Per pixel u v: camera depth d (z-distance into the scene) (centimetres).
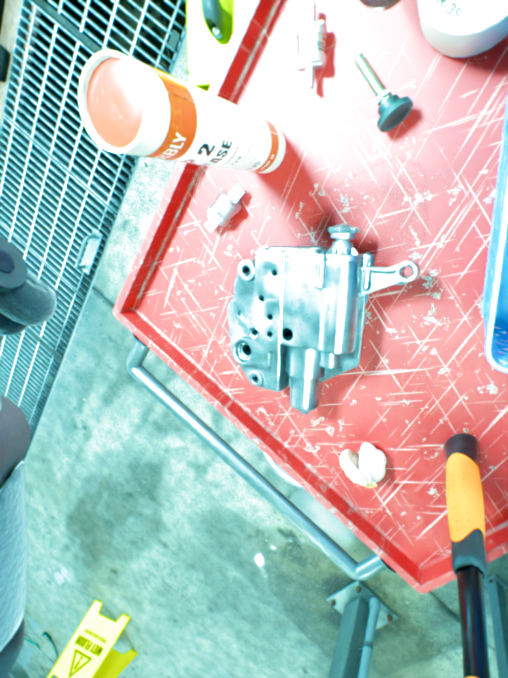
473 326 41.3
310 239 44.9
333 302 39.5
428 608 150.8
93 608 254.4
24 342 195.4
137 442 185.4
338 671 138.4
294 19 38.0
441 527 51.3
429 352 44.0
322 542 57.9
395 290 43.1
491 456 45.4
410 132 37.5
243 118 33.6
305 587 174.3
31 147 150.5
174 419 170.0
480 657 24.2
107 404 184.4
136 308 59.0
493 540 47.4
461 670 155.1
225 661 222.1
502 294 38.6
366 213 41.6
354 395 49.6
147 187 135.3
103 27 165.6
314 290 40.5
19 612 8.6
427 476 49.5
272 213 45.6
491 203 36.9
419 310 42.9
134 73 22.6
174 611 225.1
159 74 24.2
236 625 205.5
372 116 38.3
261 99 41.7
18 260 11.6
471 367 42.8
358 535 53.7
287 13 38.1
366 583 159.0
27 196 162.6
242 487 168.0
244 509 172.3
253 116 36.0
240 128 32.9
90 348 175.5
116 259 151.8
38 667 349.1
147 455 185.8
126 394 176.7
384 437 50.0
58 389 195.4
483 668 23.6
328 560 162.9
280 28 38.8
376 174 39.9
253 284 44.4
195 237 50.7
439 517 50.9
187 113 26.1
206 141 29.2
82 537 237.4
